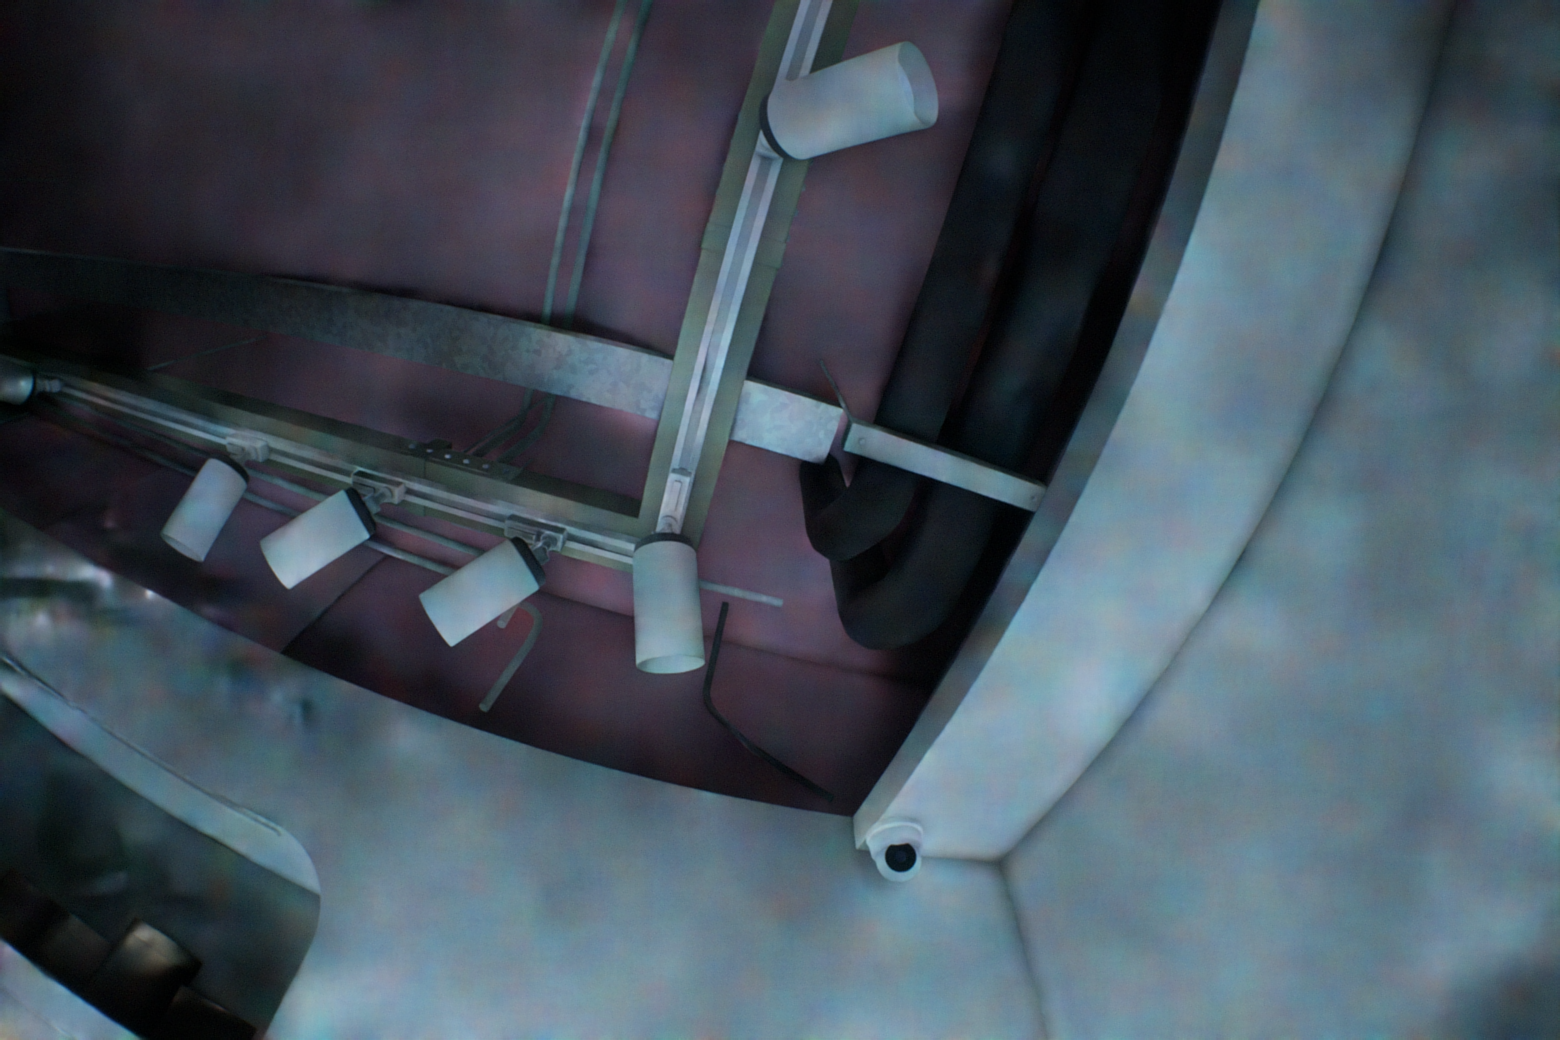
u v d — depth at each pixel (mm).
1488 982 182
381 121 1015
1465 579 322
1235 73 389
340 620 1242
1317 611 516
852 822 1057
